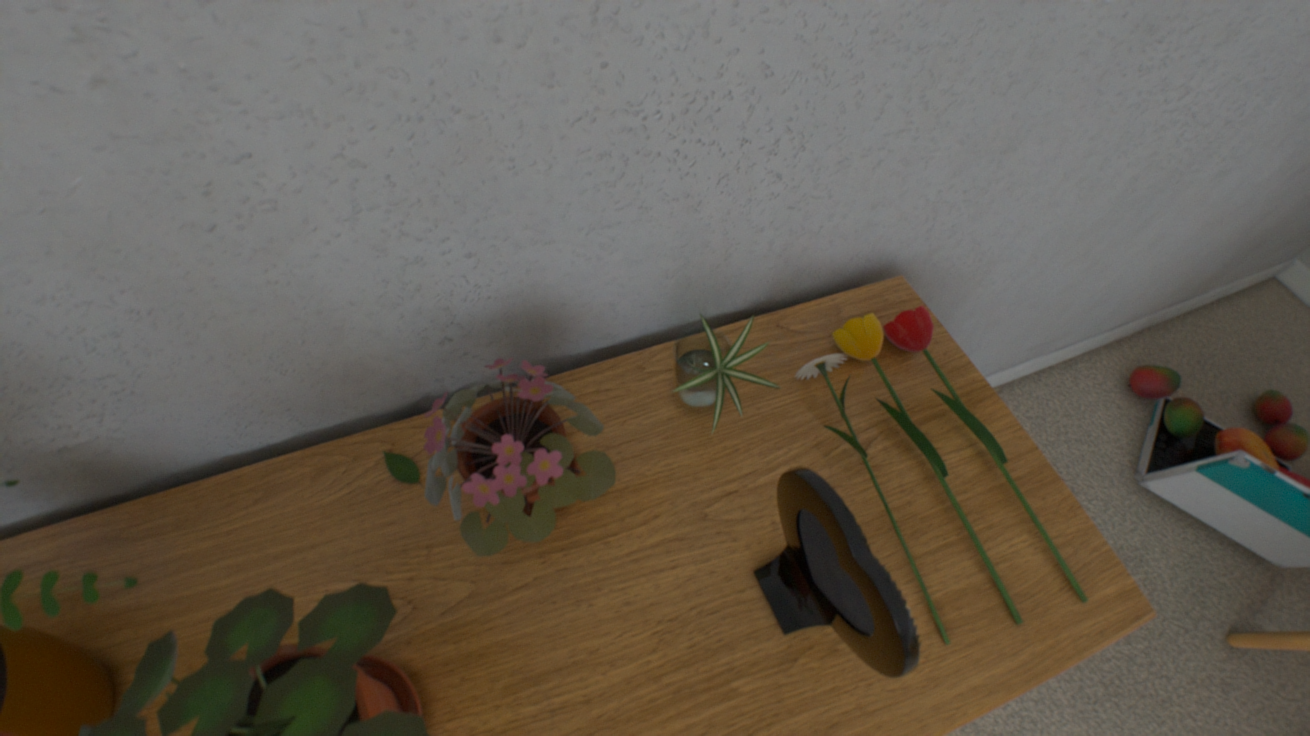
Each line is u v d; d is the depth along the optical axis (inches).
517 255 18.12
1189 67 20.58
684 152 16.71
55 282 12.61
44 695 13.33
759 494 20.45
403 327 19.19
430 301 18.55
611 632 17.90
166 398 17.82
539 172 15.58
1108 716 38.07
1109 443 51.21
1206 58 20.37
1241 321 59.27
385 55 11.39
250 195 12.96
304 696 11.18
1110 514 47.22
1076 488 48.81
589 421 18.25
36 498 19.60
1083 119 21.58
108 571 19.04
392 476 21.22
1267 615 41.05
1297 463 48.76
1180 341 57.86
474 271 18.07
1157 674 39.40
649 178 17.16
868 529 19.55
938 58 16.47
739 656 17.37
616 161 16.16
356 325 18.27
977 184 23.32
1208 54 20.17
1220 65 21.09
